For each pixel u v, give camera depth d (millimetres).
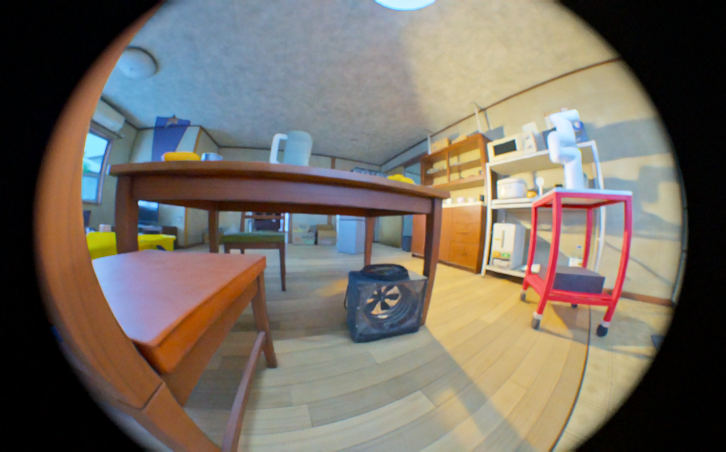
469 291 1031
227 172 330
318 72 1203
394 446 154
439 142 1972
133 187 232
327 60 1047
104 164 822
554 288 489
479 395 255
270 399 257
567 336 353
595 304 306
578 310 492
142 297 94
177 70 669
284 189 414
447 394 285
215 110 1531
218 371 298
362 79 1322
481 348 453
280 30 636
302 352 468
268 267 1501
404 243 3008
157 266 186
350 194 489
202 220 2426
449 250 1736
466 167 1802
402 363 432
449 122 1959
